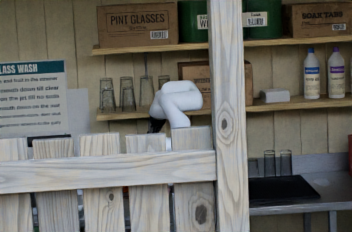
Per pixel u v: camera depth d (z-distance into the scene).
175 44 4.043
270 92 4.182
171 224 3.835
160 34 4.023
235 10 1.861
